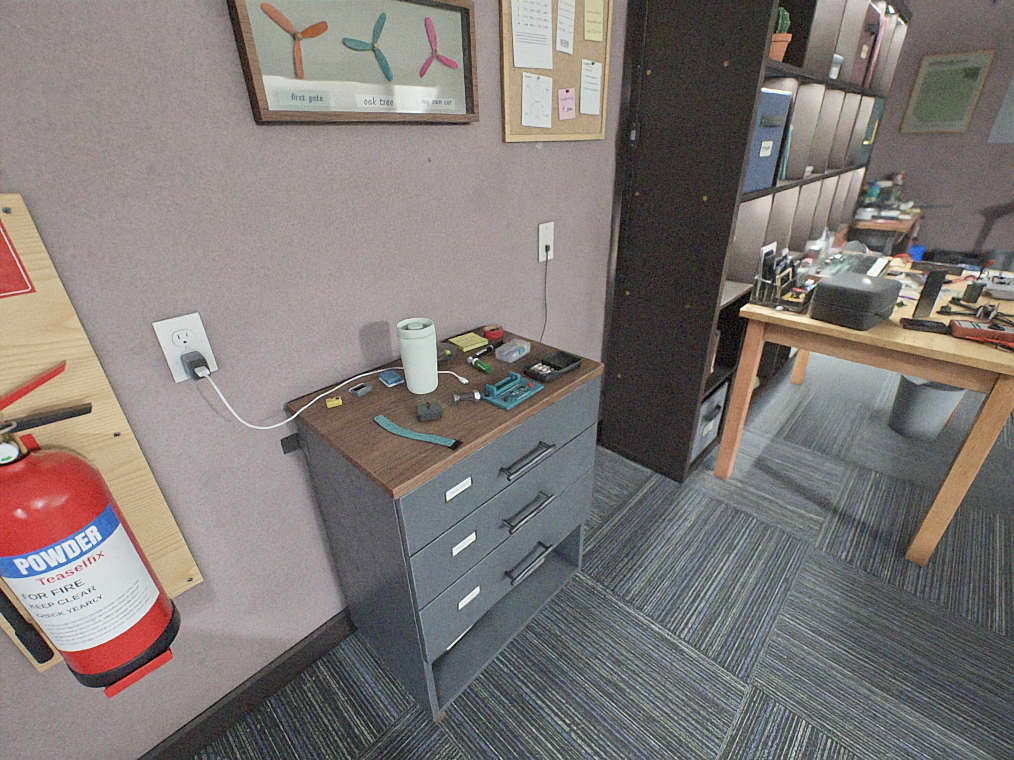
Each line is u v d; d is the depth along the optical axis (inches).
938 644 49.32
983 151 160.08
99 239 27.04
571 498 46.92
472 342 47.51
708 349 62.48
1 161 23.38
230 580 39.73
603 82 55.18
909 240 141.34
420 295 45.42
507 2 42.08
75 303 27.11
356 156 36.68
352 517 37.12
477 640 47.95
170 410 32.47
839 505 68.22
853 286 53.75
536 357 44.89
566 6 47.26
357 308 40.82
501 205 49.67
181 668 38.83
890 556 59.79
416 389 38.50
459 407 36.83
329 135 34.71
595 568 59.31
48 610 25.16
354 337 41.47
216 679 41.61
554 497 41.02
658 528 65.11
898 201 138.02
